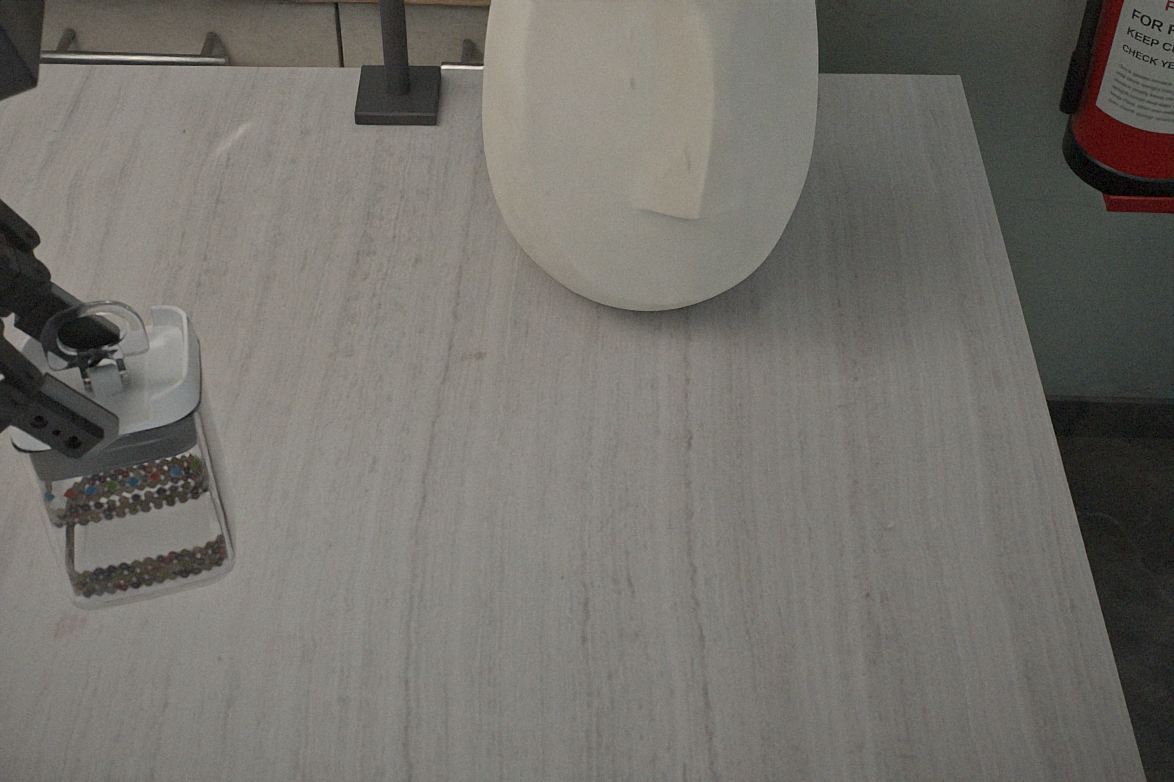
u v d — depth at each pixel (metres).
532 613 0.973
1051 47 1.866
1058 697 0.940
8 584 0.981
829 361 1.121
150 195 1.227
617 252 1.082
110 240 1.192
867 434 1.076
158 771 0.897
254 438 1.064
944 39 1.862
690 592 0.986
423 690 0.936
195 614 0.969
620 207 1.063
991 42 1.864
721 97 0.996
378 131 1.285
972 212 1.231
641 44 0.997
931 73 1.893
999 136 1.950
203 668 0.943
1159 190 1.769
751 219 1.091
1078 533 1.022
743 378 1.109
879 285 1.174
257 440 1.063
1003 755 0.914
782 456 1.062
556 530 1.017
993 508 1.035
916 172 1.262
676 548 1.009
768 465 1.056
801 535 1.017
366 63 1.585
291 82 1.326
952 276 1.182
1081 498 2.196
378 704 0.929
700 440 1.070
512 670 0.946
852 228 1.216
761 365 1.117
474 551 1.004
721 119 1.004
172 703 0.927
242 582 0.985
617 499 1.034
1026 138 1.951
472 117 1.299
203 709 0.924
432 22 1.552
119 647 0.952
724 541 1.013
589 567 0.997
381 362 1.113
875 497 1.039
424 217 1.216
